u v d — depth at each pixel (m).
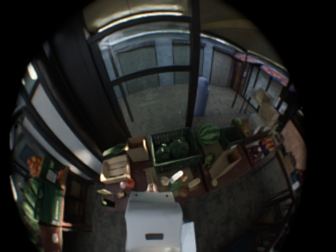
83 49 0.218
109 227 1.212
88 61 0.298
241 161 0.669
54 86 0.231
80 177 1.362
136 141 0.846
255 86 2.013
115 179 0.734
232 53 2.079
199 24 0.202
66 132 0.658
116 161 0.885
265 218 0.547
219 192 1.316
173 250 0.071
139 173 0.823
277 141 0.577
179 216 0.079
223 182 0.618
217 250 0.766
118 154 0.915
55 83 0.230
